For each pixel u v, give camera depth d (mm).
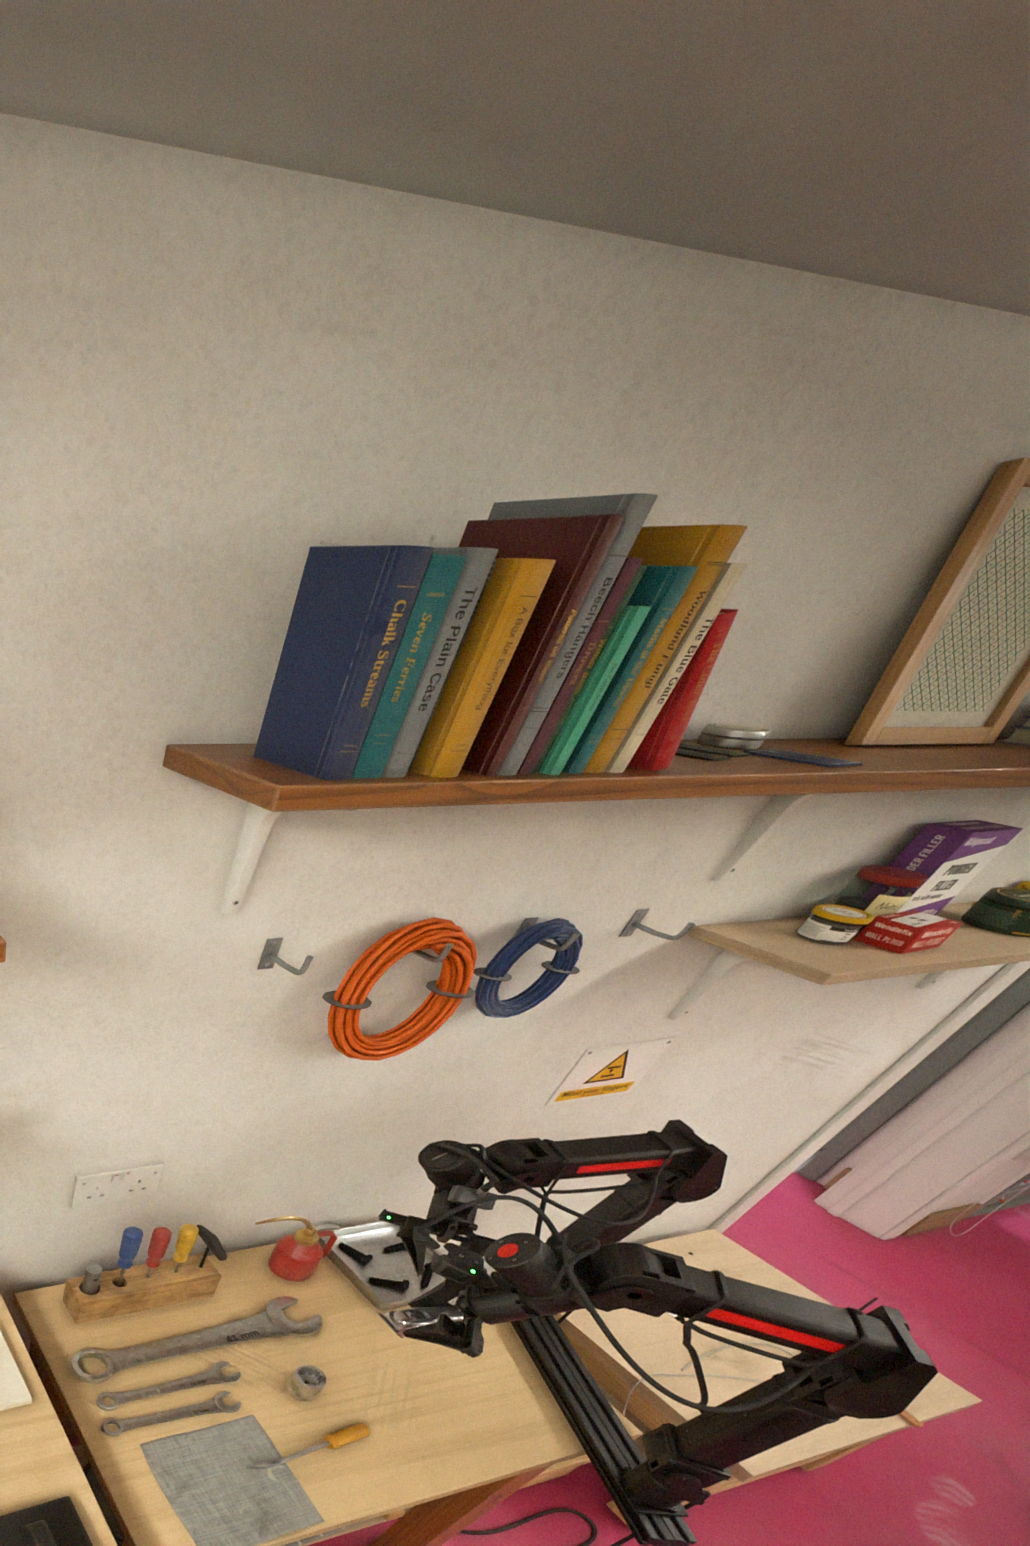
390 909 1019
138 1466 1124
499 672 635
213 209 525
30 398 568
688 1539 1041
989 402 760
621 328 636
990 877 1339
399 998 1149
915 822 1181
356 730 636
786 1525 1851
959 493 819
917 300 679
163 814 834
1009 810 1222
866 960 1119
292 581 705
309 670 651
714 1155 1058
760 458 739
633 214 569
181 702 755
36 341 548
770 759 848
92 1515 970
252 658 744
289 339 584
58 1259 1399
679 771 765
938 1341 2338
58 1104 1112
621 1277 833
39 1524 889
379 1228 1550
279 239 544
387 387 622
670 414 691
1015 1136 2360
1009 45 426
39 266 522
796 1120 1834
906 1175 2608
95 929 916
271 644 739
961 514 837
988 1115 2404
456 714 657
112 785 796
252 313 568
